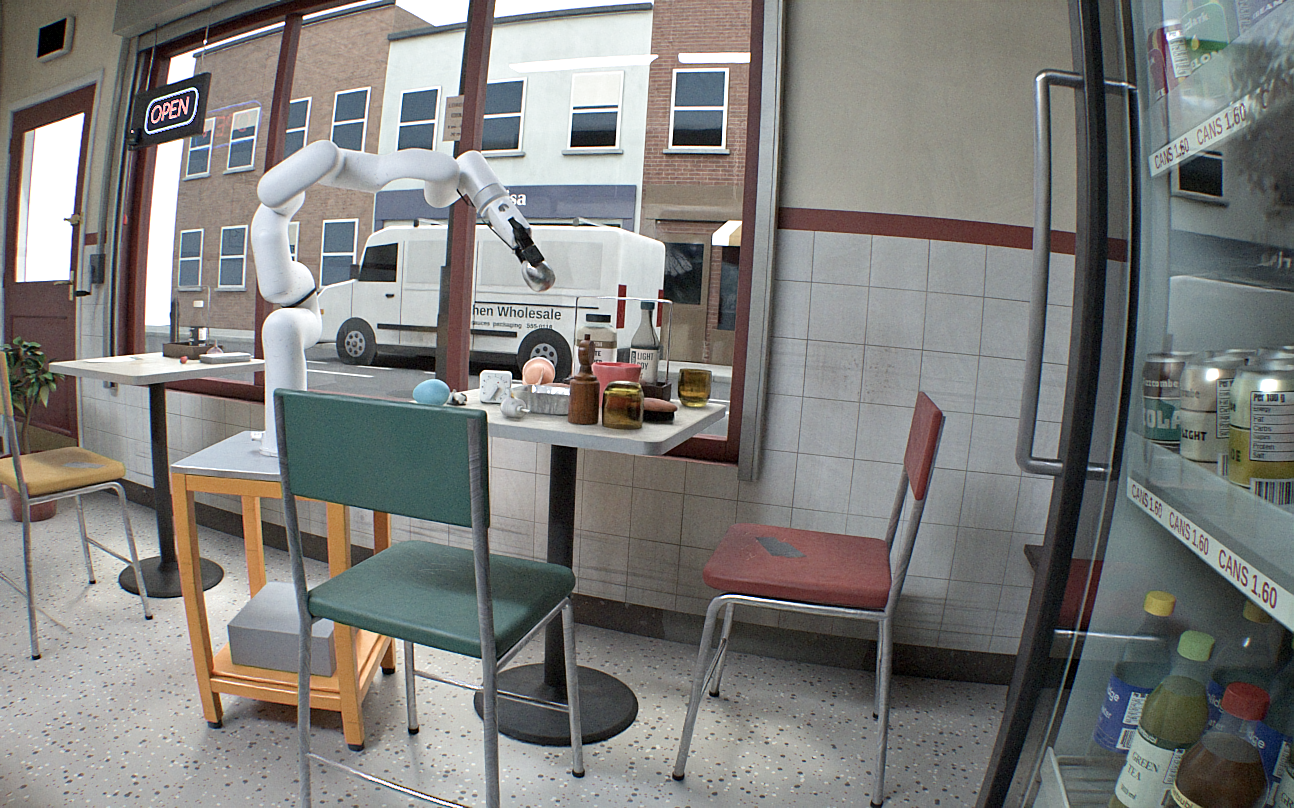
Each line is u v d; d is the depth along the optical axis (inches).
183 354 89.52
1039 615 27.18
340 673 56.84
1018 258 70.33
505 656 44.20
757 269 76.53
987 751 61.70
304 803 46.25
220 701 57.71
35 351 101.42
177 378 75.84
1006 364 71.96
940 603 76.56
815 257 76.98
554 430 54.51
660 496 85.18
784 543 64.34
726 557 60.12
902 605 77.91
